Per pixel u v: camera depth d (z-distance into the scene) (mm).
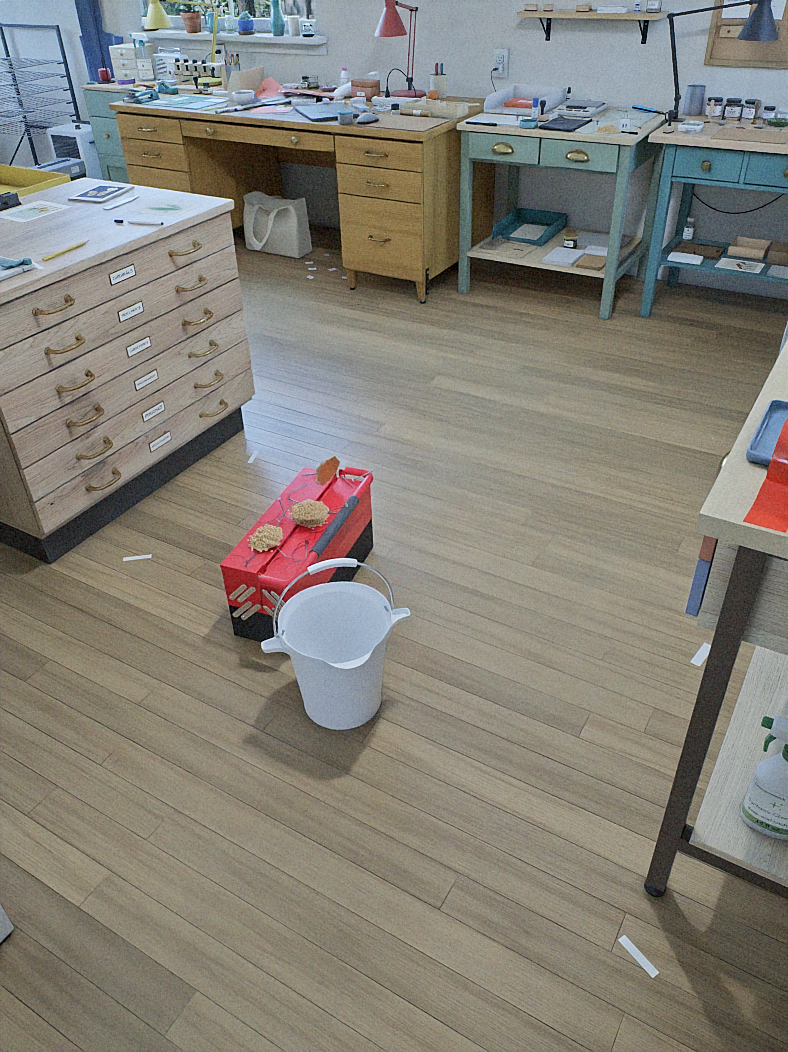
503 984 1421
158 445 2546
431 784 1751
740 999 1390
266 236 4369
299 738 1860
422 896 1552
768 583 1124
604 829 1653
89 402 2269
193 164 4190
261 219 4480
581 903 1532
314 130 3965
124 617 2201
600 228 4080
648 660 2018
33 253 2158
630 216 3975
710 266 3501
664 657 2026
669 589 2224
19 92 5593
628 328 3597
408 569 2326
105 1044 1364
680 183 3783
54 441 2204
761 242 3639
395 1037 1359
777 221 3660
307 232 4459
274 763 1807
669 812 1397
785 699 1634
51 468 2221
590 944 1471
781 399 1244
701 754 1289
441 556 2368
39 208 2498
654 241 3499
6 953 1490
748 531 998
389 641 2098
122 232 2280
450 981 1428
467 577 2290
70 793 1761
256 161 4578
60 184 2795
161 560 2393
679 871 1577
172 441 2598
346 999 1409
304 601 1877
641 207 3927
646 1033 1353
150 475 2643
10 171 2957
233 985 1434
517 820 1676
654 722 1865
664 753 1796
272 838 1660
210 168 4298
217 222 2494
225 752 1835
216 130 3948
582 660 2025
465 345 3508
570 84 3805
